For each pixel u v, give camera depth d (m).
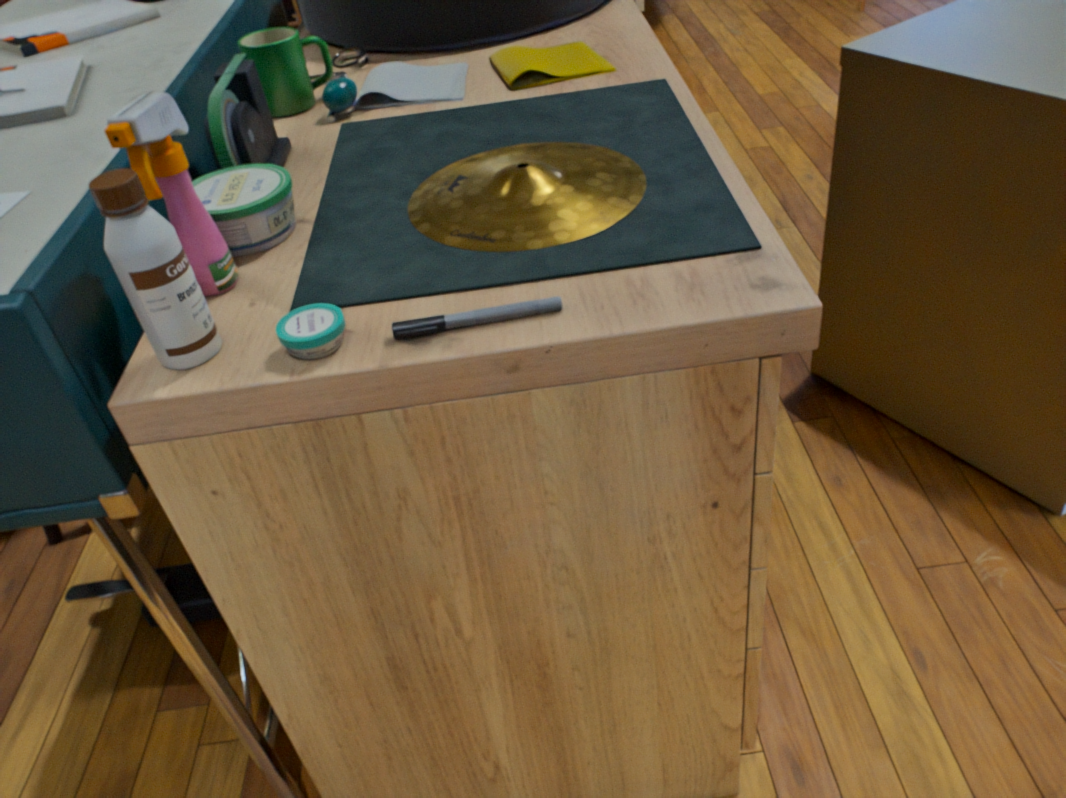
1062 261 1.285
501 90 1.177
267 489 0.769
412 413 0.731
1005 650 1.310
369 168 1.007
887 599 1.402
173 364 0.721
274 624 0.883
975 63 1.316
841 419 1.747
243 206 0.845
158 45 1.215
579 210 0.854
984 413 1.524
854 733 1.234
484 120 1.087
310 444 0.742
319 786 1.079
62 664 1.483
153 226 0.662
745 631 0.960
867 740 1.224
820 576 1.451
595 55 1.237
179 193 0.762
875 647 1.337
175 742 1.342
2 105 1.015
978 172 1.336
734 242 0.784
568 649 0.953
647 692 1.017
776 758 1.217
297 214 0.940
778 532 1.535
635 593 0.904
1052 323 1.341
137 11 1.321
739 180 0.888
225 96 0.941
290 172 1.033
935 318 1.524
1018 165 1.278
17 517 0.790
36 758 1.350
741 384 0.742
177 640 1.000
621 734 1.067
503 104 1.124
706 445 0.783
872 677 1.298
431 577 0.860
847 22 3.661
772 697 1.290
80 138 0.946
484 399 0.728
